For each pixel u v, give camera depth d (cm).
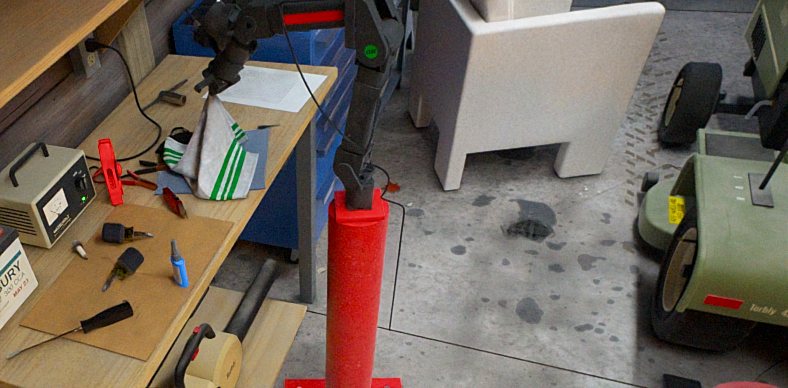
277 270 242.4
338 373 178.2
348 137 129.1
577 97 249.1
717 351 208.6
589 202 265.5
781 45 226.1
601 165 272.5
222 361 196.2
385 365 222.4
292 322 230.6
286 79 184.0
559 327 223.7
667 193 242.5
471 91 246.8
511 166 288.6
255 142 163.6
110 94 188.0
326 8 113.5
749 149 226.3
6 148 154.0
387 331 232.6
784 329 211.0
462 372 216.2
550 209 265.7
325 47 192.9
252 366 219.2
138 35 190.1
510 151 296.2
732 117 291.7
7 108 151.2
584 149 266.6
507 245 254.6
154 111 181.6
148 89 191.2
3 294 127.1
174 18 210.7
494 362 217.2
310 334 236.5
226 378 202.7
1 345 126.0
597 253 245.3
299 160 201.8
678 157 277.6
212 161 149.7
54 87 165.3
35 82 157.7
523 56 236.7
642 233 239.1
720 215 180.4
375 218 138.8
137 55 192.1
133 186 157.5
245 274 263.1
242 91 182.6
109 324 124.8
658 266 236.8
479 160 294.7
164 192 149.4
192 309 129.1
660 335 205.2
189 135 167.8
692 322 189.8
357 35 112.0
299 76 184.2
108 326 125.1
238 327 220.8
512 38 231.5
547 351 217.4
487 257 251.5
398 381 215.6
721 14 356.3
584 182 274.5
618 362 210.7
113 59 185.4
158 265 135.5
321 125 212.3
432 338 227.7
